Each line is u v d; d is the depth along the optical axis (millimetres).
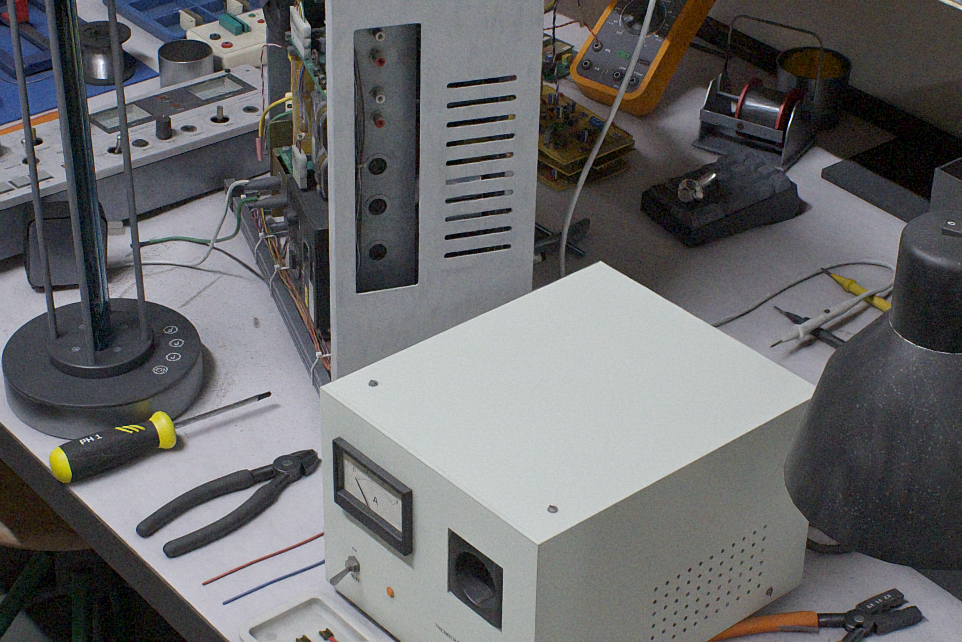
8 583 2778
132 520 1623
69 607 2761
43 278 1717
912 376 1115
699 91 2239
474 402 1445
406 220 1657
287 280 1870
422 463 1389
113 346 1738
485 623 1398
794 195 2006
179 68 2187
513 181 1640
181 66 2186
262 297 1890
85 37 2219
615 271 1589
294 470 1659
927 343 1113
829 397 1149
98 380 1717
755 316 1875
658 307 1548
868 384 1129
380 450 1424
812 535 1619
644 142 2143
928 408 1111
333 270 1637
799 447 1178
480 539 1367
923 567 1130
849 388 1138
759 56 2287
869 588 1568
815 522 1158
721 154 2124
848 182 2059
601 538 1360
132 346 1738
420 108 1581
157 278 1914
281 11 1734
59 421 1700
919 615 1531
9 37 2318
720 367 1484
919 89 2135
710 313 1878
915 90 2140
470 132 1605
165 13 2372
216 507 1638
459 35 1559
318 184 1707
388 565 1470
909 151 2113
